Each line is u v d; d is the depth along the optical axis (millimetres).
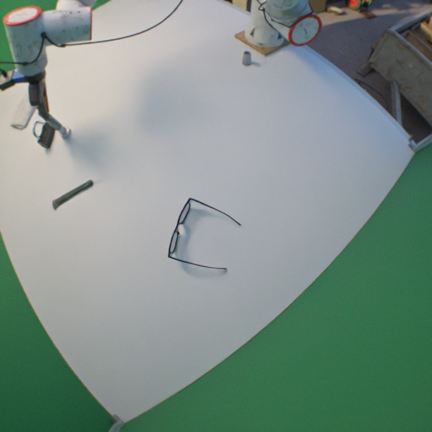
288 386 231
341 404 147
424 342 131
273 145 570
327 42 1830
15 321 394
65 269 511
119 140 583
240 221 531
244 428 200
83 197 551
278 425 174
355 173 552
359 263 380
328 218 528
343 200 537
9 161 589
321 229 523
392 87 1177
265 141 573
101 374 452
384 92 1690
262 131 579
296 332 351
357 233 517
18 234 532
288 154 564
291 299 491
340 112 593
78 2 282
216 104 600
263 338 429
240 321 483
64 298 494
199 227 529
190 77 625
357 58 1786
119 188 553
